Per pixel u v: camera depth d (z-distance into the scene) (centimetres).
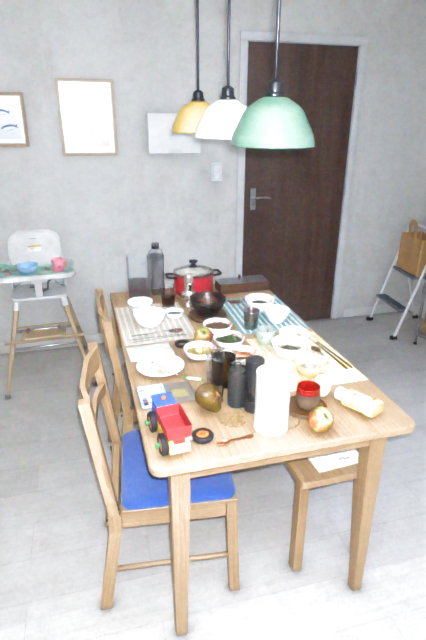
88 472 236.3
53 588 179.1
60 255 315.9
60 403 291.4
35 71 290.6
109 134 312.5
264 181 353.3
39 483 229.2
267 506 216.9
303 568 187.7
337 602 174.8
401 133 367.1
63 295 298.2
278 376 144.2
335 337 379.1
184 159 332.5
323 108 344.6
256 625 166.8
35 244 309.6
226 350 166.9
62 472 236.2
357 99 347.1
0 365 333.9
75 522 207.7
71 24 286.5
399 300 425.4
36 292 292.6
